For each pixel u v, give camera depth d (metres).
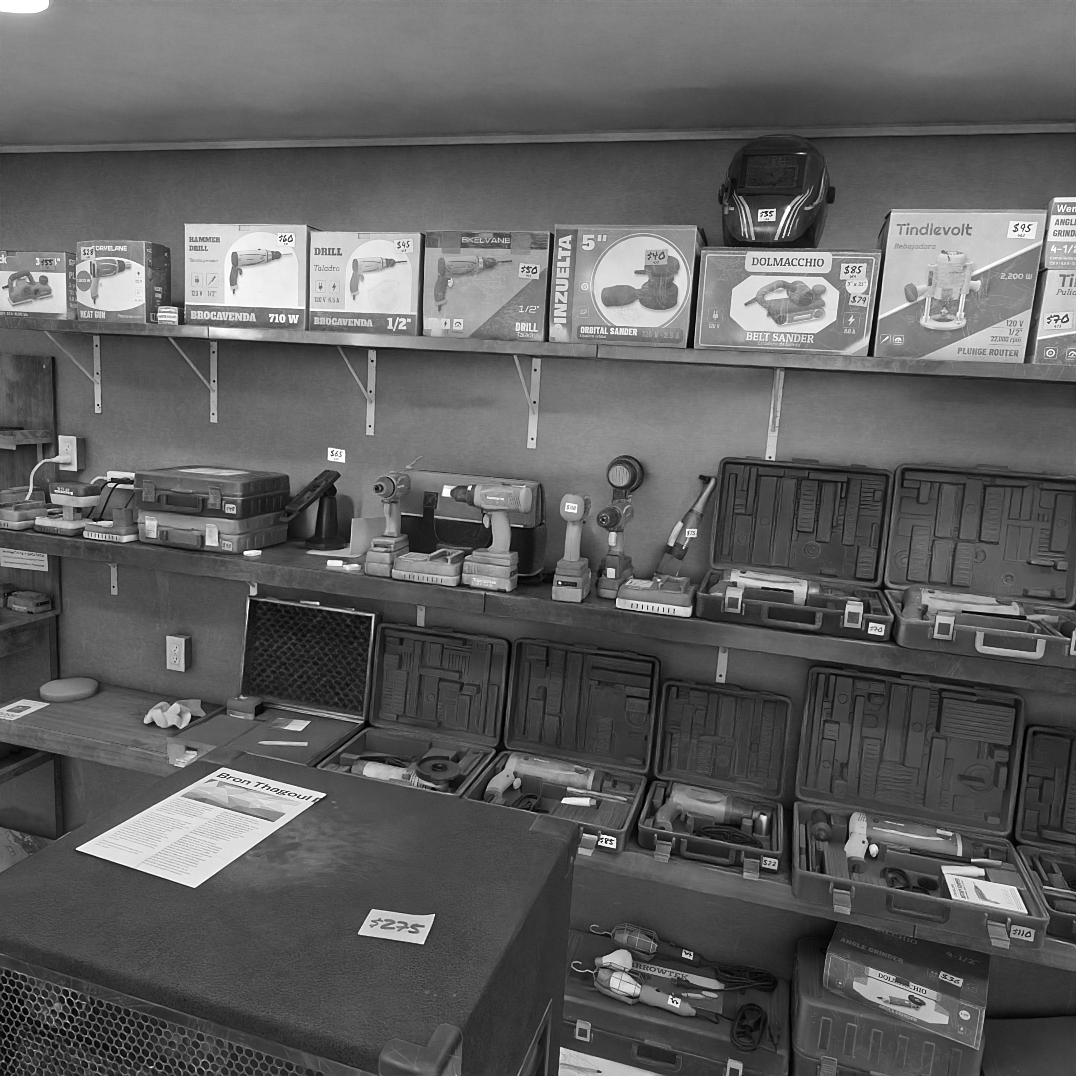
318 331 2.150
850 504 2.197
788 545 2.241
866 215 2.122
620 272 1.943
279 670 2.740
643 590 2.021
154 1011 0.578
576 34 1.659
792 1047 2.187
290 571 2.271
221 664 2.861
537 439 2.442
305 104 2.189
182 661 2.849
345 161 2.486
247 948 0.611
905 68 1.725
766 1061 2.167
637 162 2.258
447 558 2.162
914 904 1.870
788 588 2.121
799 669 2.326
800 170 1.816
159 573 2.879
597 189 2.296
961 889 1.903
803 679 2.327
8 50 1.936
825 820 2.176
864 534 2.199
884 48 1.636
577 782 2.341
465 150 2.382
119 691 2.947
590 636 2.481
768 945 2.463
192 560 2.354
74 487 2.466
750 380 2.256
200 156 2.615
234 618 2.820
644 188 2.262
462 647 2.584
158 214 2.685
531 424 2.438
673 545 2.283
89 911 0.642
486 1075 0.613
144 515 2.443
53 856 0.710
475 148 2.373
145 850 0.723
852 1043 2.109
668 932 2.544
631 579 2.116
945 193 2.067
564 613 2.072
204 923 0.636
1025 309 1.727
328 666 2.696
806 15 1.518
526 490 2.105
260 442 2.698
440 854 0.749
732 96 1.942
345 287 2.138
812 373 2.210
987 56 1.643
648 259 1.920
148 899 0.660
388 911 0.661
